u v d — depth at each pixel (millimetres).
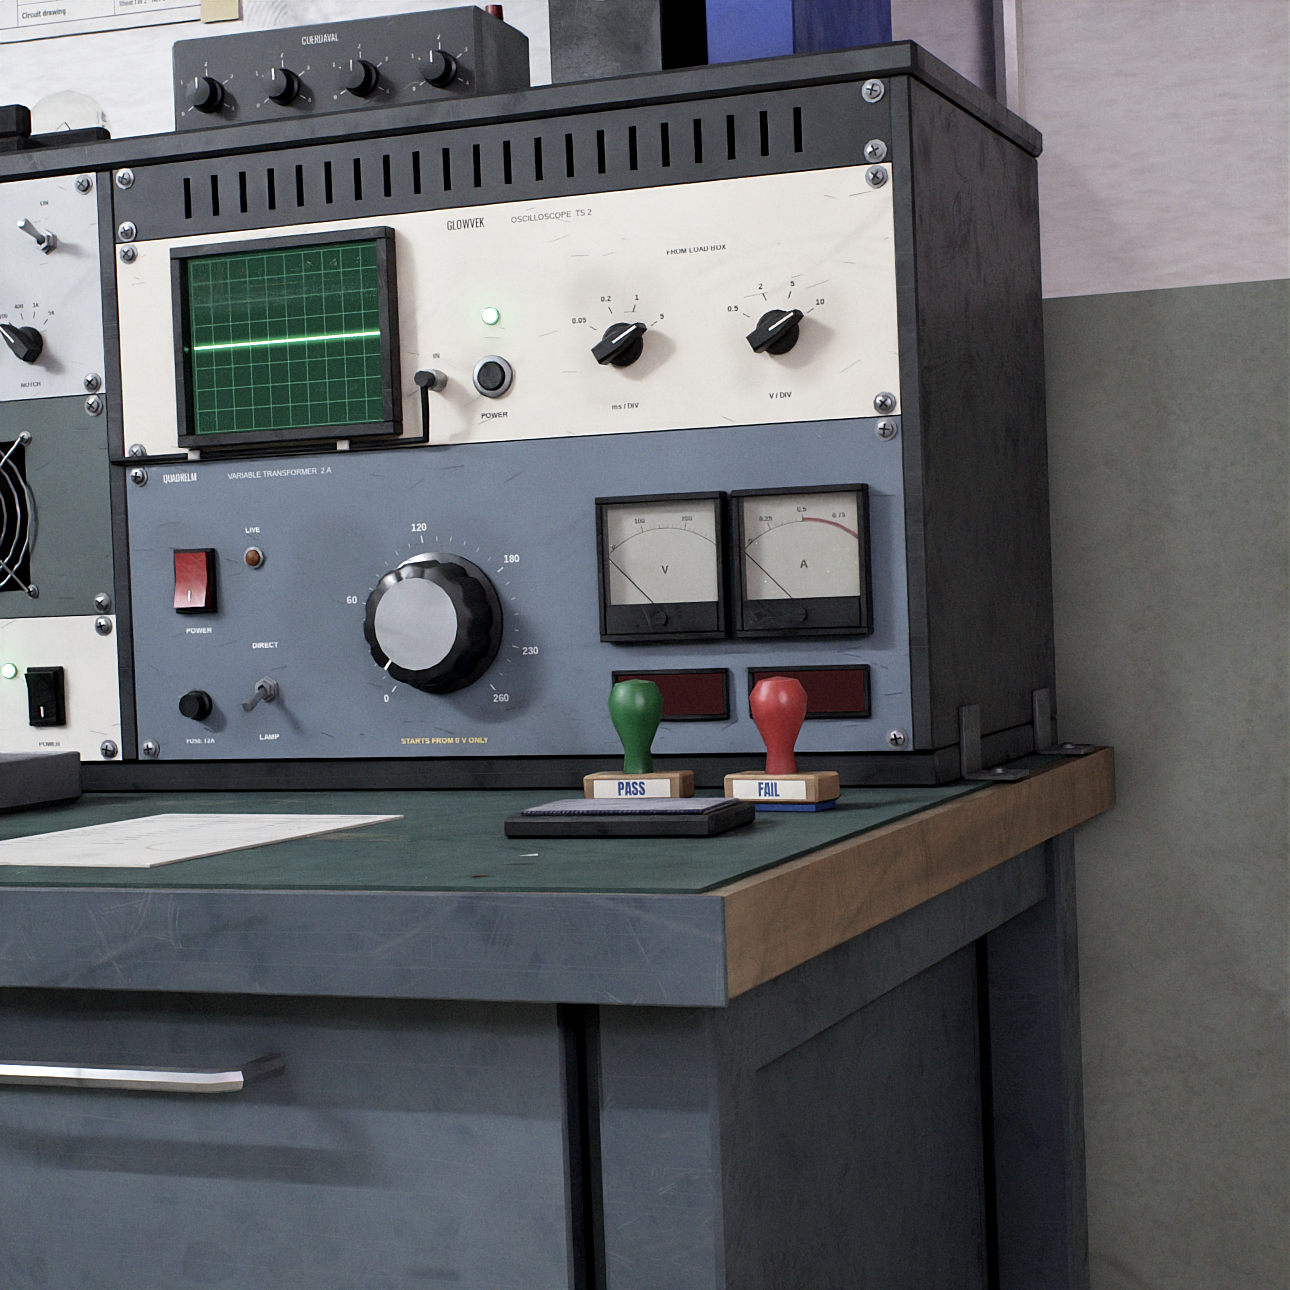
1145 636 1579
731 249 1326
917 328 1287
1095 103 1578
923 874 1150
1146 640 1579
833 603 1300
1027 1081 1527
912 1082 1385
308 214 1422
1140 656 1580
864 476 1303
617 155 1349
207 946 973
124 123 1852
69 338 1487
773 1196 1158
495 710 1389
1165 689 1575
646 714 1237
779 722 1198
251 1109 1025
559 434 1368
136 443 1471
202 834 1183
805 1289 1198
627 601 1354
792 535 1317
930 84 1317
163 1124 1042
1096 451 1586
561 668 1373
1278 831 1552
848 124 1299
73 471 1490
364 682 1420
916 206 1288
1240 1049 1566
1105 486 1585
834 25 1428
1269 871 1555
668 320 1341
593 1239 986
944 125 1347
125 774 1489
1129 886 1589
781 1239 1167
